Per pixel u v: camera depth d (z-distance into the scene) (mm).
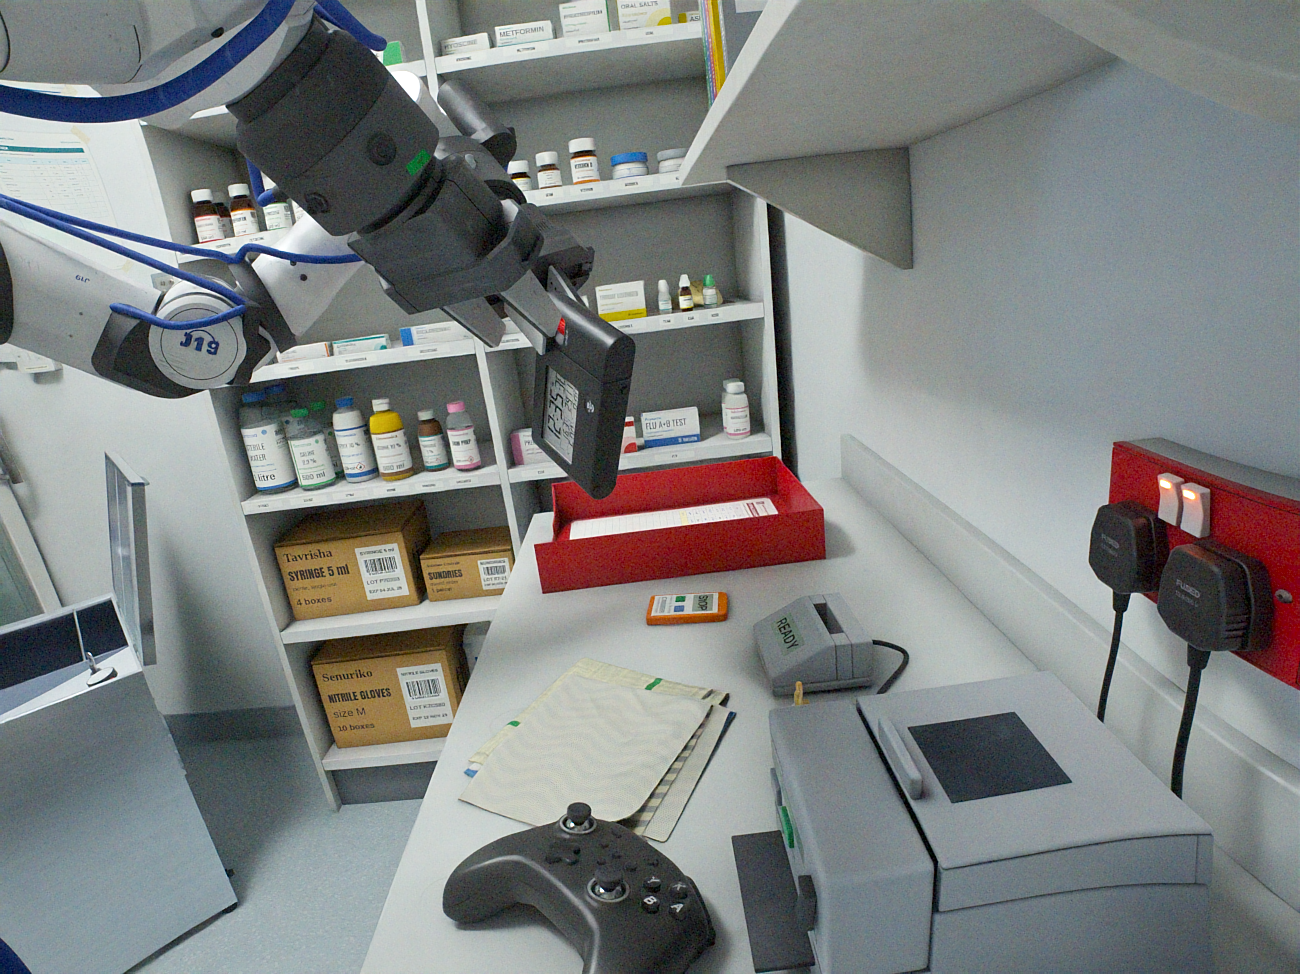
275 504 1546
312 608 1698
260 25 277
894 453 946
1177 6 207
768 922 363
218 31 274
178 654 2065
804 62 364
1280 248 342
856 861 304
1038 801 319
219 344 578
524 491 1711
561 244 572
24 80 235
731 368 1826
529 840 426
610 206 1678
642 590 837
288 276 611
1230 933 363
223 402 1524
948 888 299
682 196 1655
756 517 840
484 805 518
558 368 555
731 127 538
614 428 541
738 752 544
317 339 1788
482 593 1706
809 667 592
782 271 1499
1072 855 296
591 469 553
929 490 840
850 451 1086
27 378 1812
